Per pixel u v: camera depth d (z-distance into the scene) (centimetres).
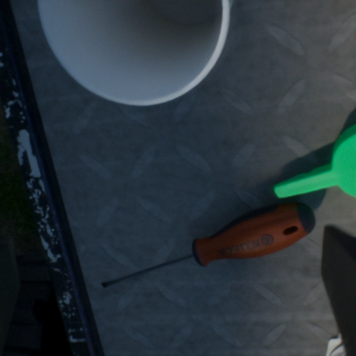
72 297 46.1
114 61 31.4
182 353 47.3
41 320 131.5
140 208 43.5
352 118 38.1
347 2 35.7
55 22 28.9
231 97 39.2
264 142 39.8
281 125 39.2
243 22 37.4
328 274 11.8
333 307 11.7
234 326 45.4
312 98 38.1
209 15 37.1
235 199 41.7
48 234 44.5
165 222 43.5
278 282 43.3
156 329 47.0
